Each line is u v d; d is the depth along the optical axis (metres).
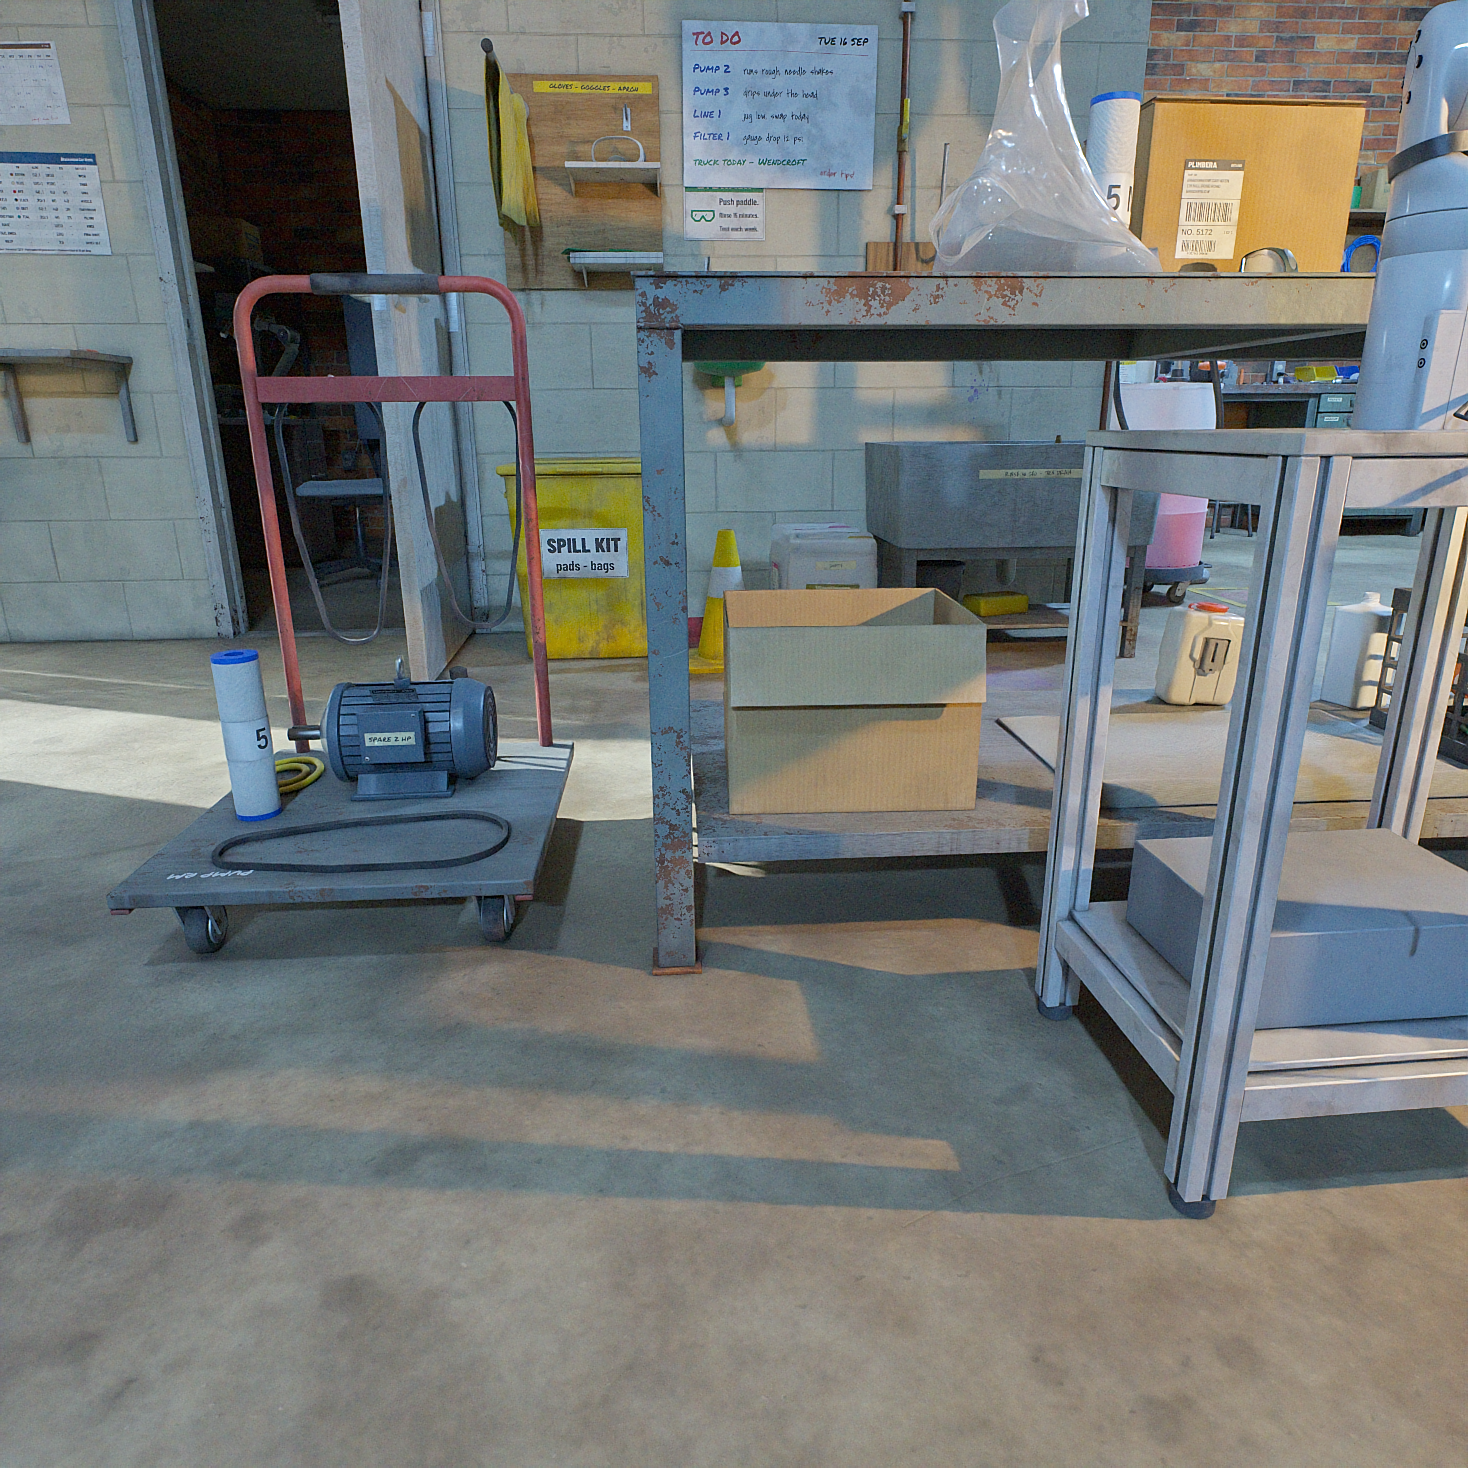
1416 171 0.818
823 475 3.448
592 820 1.850
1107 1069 1.129
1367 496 0.729
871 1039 1.187
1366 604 1.814
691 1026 1.215
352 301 5.791
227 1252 0.887
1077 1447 0.713
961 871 1.629
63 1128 1.046
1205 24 5.901
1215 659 1.814
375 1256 0.882
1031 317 1.121
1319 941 0.919
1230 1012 0.850
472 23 2.988
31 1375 0.773
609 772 2.104
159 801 1.960
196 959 1.376
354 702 1.567
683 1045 1.178
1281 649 0.755
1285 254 1.380
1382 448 0.717
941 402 3.403
